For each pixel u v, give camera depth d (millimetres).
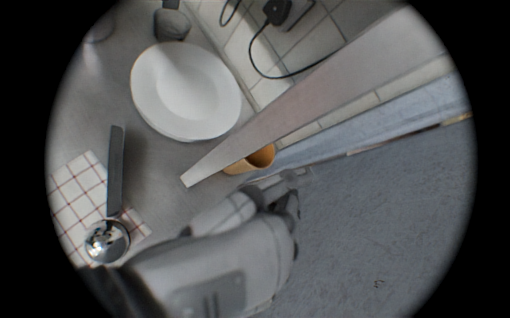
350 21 323
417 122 329
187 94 452
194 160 450
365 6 293
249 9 434
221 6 476
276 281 112
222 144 229
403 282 139
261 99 565
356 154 444
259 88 548
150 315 66
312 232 281
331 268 201
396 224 199
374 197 266
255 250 101
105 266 74
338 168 435
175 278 80
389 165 314
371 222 226
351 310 146
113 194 291
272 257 106
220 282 88
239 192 125
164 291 77
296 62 437
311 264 225
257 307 120
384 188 269
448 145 251
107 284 64
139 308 65
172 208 397
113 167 301
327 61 106
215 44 564
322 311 161
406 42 77
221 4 473
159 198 387
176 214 399
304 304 179
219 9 486
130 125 386
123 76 397
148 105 381
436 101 285
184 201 415
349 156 459
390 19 76
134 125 391
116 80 386
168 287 78
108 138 356
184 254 87
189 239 96
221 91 509
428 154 268
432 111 301
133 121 391
